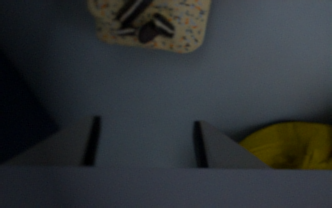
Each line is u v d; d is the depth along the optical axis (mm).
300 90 372
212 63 353
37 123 365
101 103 381
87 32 333
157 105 383
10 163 96
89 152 113
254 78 363
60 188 70
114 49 344
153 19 272
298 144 383
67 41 339
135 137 409
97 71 358
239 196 78
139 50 344
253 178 84
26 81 364
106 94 374
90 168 76
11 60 350
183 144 416
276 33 335
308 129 379
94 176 75
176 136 408
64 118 393
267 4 318
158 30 273
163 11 277
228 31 333
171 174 80
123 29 274
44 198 68
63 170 74
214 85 368
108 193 72
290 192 82
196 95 375
